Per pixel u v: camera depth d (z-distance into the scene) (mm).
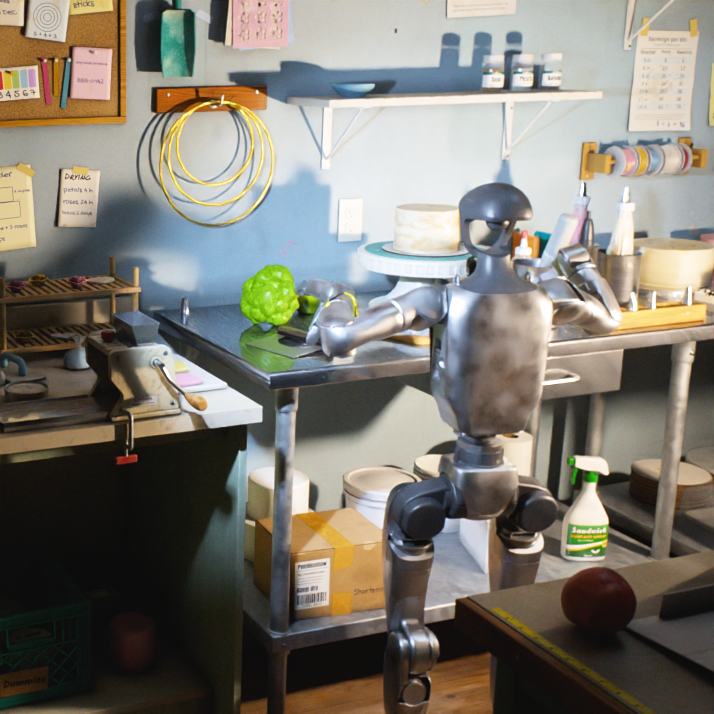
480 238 3229
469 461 2286
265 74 2916
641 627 1379
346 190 3062
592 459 2864
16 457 2275
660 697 1242
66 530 2981
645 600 1455
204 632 2610
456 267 2671
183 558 2688
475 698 2854
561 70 3014
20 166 2766
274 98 2939
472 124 3140
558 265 2476
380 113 3044
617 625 1343
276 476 2503
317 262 3082
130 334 2236
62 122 2761
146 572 2924
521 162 3217
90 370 2576
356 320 2157
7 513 2918
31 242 2815
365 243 3115
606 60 3232
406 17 3007
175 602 2758
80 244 2859
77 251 2861
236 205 2970
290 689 2905
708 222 3475
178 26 2791
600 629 1347
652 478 3243
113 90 2790
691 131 3380
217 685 2567
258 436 3141
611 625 1342
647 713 1213
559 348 2596
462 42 3075
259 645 3118
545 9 3134
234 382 3081
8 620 2475
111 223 2873
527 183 3238
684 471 3292
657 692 1252
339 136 3020
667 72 3303
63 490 2953
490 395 2220
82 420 2217
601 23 3200
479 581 2814
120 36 2760
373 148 3060
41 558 2808
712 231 3487
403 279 2824
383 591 2676
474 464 2281
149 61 2813
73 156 2805
